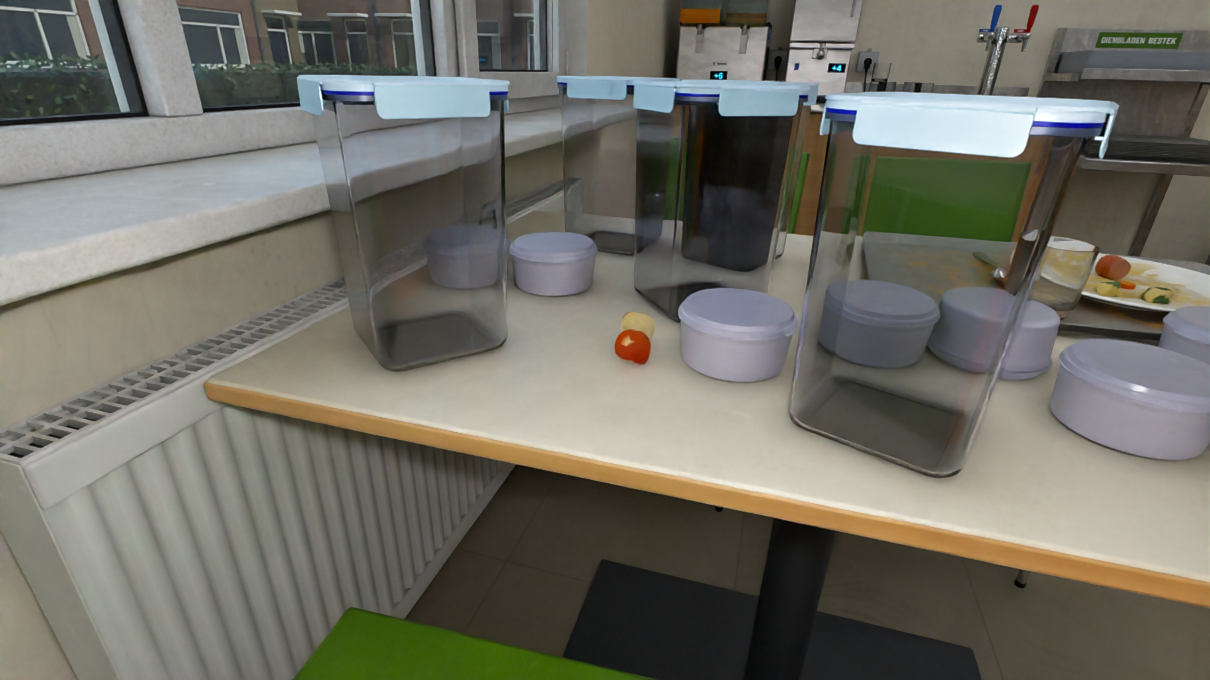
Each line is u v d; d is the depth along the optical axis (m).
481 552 1.371
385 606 0.984
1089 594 1.302
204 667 0.653
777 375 0.598
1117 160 2.294
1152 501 0.432
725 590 1.265
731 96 0.595
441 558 1.148
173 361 0.616
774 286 0.846
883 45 2.834
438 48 1.231
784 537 0.884
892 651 1.141
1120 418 0.478
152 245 0.457
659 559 1.365
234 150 0.790
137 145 0.671
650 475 0.455
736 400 0.550
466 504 1.223
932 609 1.255
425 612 1.218
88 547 0.513
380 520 0.941
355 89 0.460
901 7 2.756
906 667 1.111
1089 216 2.869
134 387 0.566
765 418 0.523
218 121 0.762
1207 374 0.485
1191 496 0.438
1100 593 1.305
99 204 0.505
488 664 0.608
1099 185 2.809
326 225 0.868
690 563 1.356
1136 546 0.390
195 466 0.602
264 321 0.715
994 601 1.278
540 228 1.116
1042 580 1.335
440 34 1.218
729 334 0.555
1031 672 1.127
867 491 0.435
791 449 0.481
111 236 0.429
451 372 0.587
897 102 0.369
